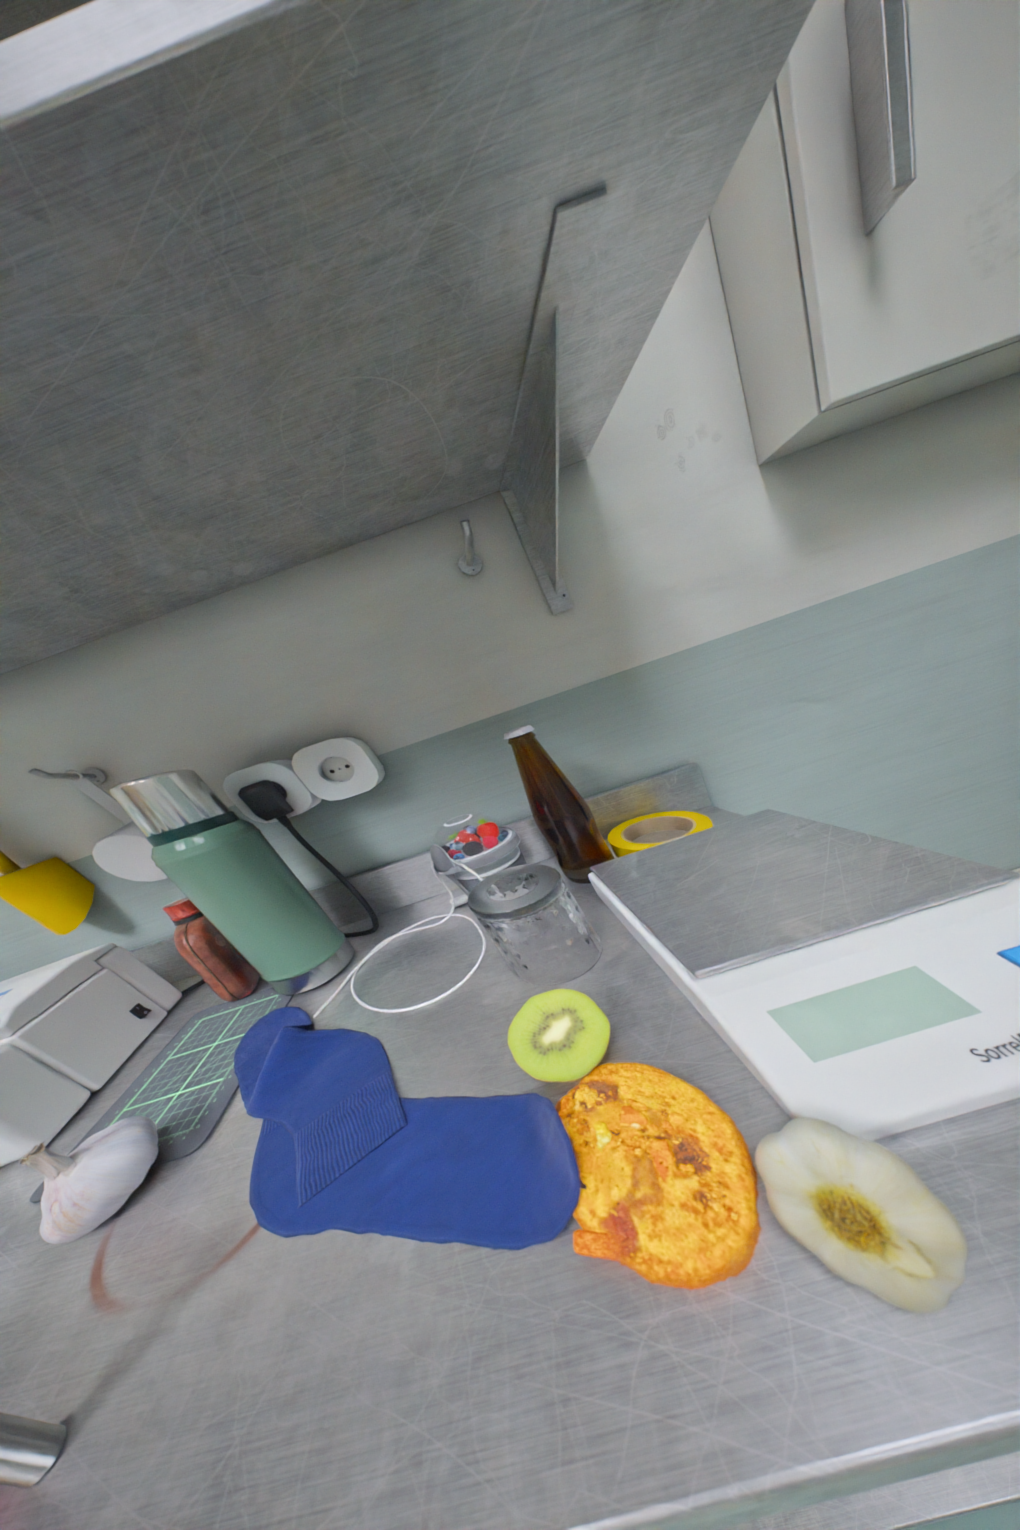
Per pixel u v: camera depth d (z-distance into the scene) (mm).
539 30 120
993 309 290
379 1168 199
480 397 250
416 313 188
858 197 261
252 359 183
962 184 264
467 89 127
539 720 452
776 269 290
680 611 421
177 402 191
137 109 110
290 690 415
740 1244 130
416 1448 118
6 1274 213
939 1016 162
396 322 189
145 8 101
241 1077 296
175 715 414
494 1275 148
